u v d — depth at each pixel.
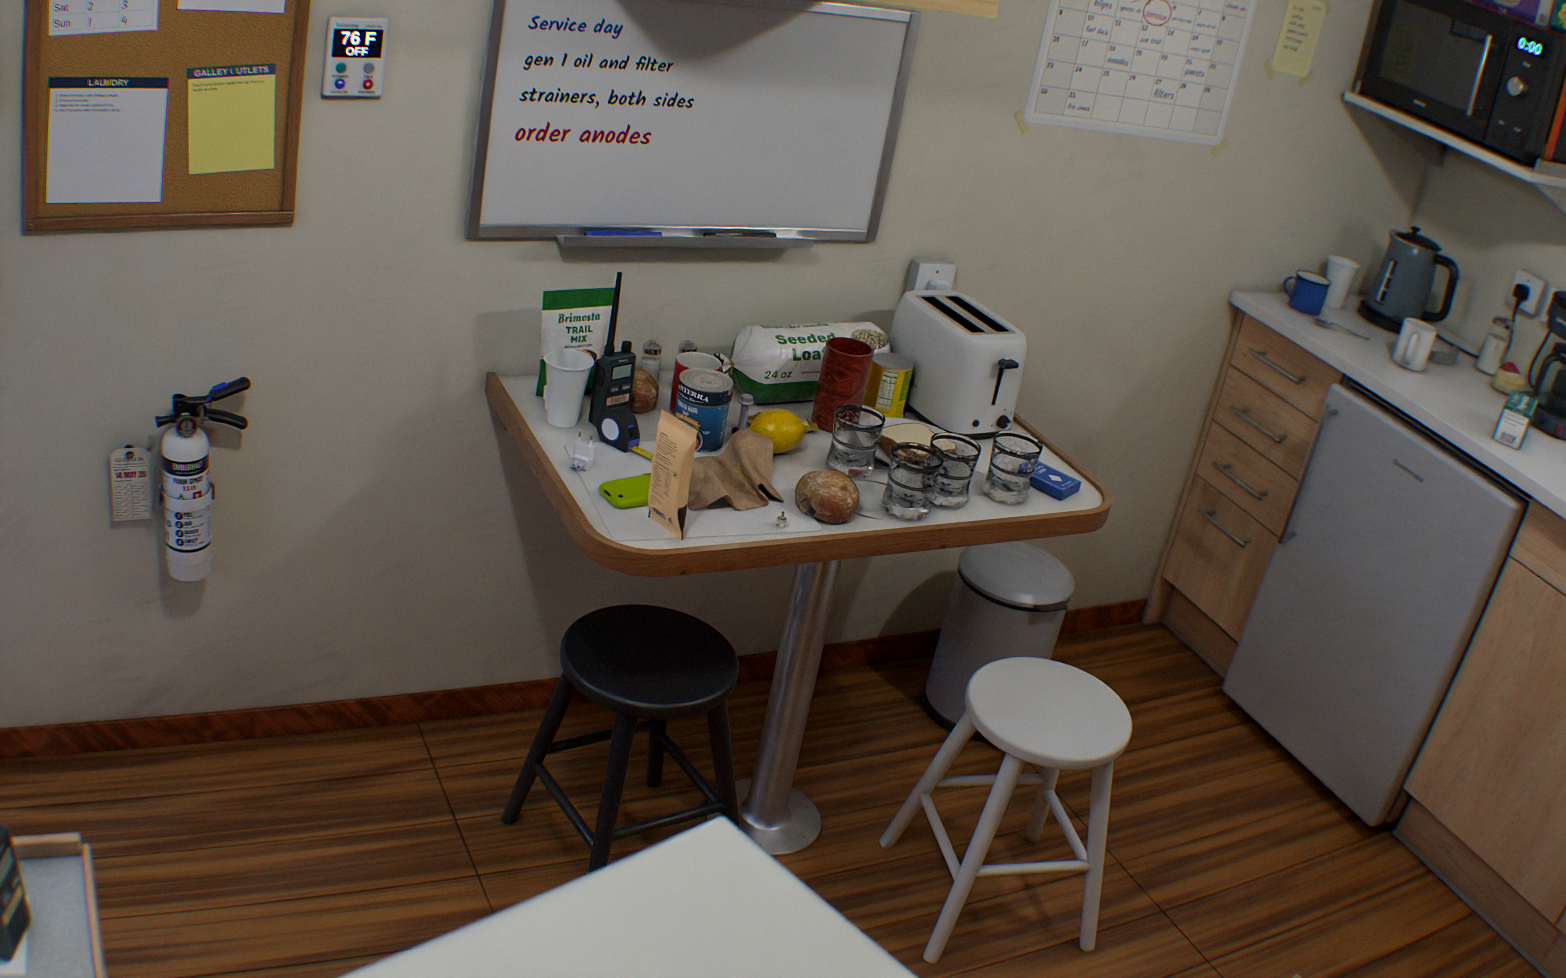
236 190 2.064
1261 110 2.920
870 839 2.628
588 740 2.462
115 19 1.851
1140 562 3.435
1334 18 2.891
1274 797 2.932
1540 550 2.441
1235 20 2.772
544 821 2.515
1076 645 3.386
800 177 2.500
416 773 2.563
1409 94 2.816
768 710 2.508
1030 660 2.451
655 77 2.290
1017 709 2.313
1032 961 2.385
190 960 2.025
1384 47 2.864
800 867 2.525
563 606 2.733
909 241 2.683
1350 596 2.850
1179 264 3.022
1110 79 2.706
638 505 2.098
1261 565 3.143
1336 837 2.825
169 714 2.449
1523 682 2.480
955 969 2.342
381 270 2.252
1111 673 3.296
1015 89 2.623
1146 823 2.793
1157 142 2.835
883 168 2.560
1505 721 2.520
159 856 2.212
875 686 3.096
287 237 2.152
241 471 2.302
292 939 2.122
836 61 2.419
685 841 1.258
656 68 2.283
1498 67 2.590
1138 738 3.067
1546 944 2.463
